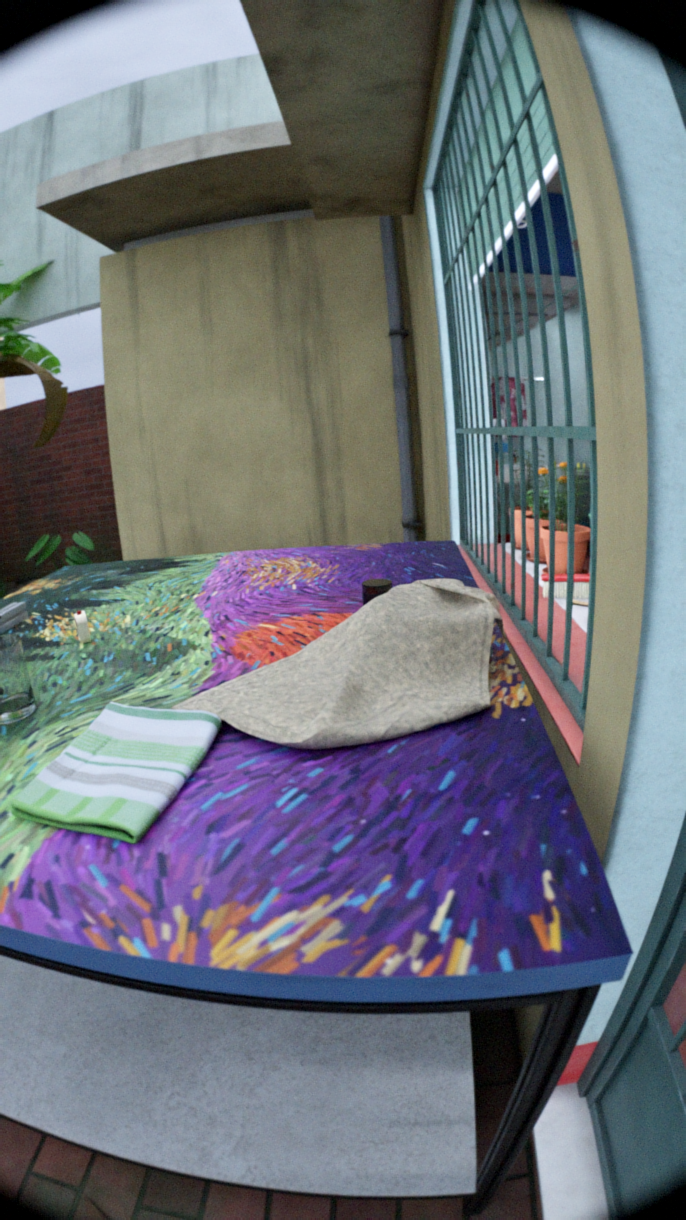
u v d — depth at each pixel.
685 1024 0.548
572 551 0.948
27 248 5.130
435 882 0.428
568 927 0.359
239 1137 0.673
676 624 0.563
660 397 0.491
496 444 2.345
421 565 1.452
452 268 1.789
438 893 0.415
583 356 5.052
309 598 1.237
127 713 0.702
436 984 0.340
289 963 0.358
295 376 3.569
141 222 3.099
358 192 2.185
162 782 0.564
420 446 3.659
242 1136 0.676
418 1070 0.799
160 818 0.532
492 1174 0.506
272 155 2.414
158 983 0.392
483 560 1.909
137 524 3.947
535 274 0.902
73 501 6.087
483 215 1.556
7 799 0.558
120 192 2.556
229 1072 0.810
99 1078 0.766
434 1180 0.574
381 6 0.812
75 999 0.950
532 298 2.427
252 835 0.504
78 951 0.372
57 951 0.377
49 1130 0.628
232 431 3.708
